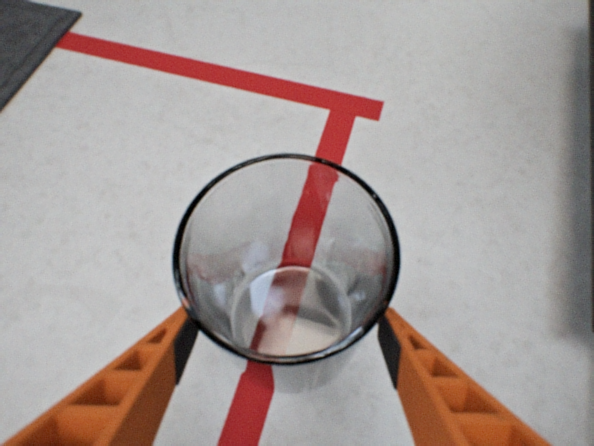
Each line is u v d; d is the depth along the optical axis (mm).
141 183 291
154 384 107
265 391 229
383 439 218
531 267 262
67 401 93
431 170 295
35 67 339
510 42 354
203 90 330
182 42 355
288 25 365
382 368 235
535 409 225
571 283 257
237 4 378
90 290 256
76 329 245
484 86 331
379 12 372
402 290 255
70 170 296
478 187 289
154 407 108
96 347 240
